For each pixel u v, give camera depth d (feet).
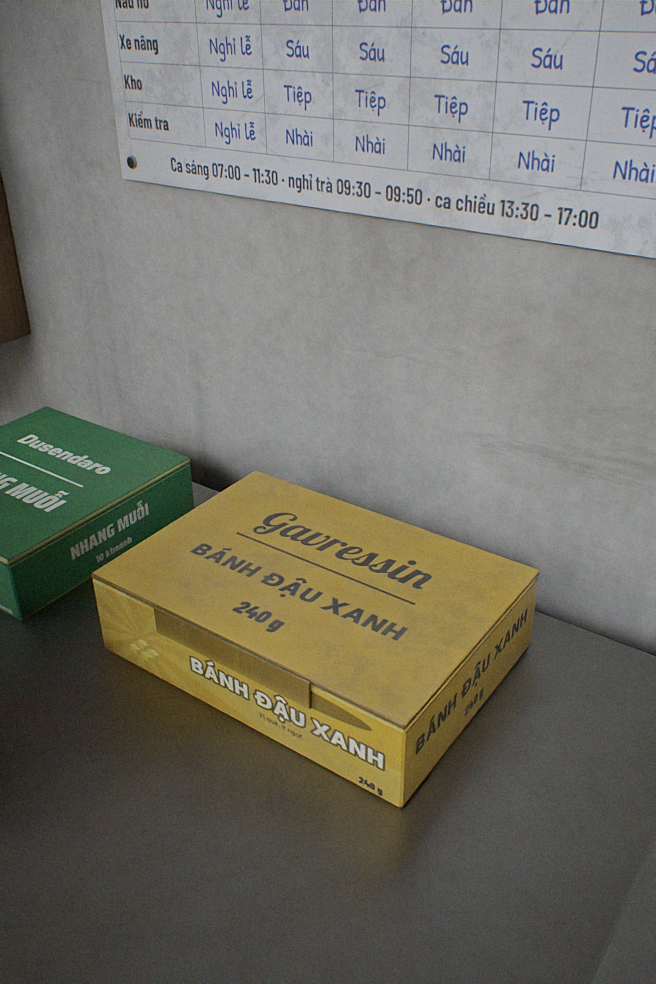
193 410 2.074
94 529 1.574
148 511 1.677
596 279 1.386
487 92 1.355
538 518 1.635
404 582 1.329
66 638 1.459
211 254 1.838
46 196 2.064
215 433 2.062
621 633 1.633
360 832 1.122
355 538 1.434
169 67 1.689
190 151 1.744
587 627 1.672
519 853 1.092
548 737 1.256
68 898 1.047
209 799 1.170
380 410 1.747
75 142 1.935
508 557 1.713
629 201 1.299
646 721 1.280
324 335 1.751
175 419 2.126
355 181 1.554
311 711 1.176
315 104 1.537
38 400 2.435
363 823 1.133
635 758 1.220
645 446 1.453
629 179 1.286
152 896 1.048
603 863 1.078
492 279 1.490
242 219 1.751
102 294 2.092
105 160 1.904
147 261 1.957
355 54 1.455
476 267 1.498
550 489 1.594
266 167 1.653
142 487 1.645
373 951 0.985
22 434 1.829
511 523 1.675
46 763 1.227
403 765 1.114
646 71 1.215
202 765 1.220
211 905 1.037
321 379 1.803
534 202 1.383
